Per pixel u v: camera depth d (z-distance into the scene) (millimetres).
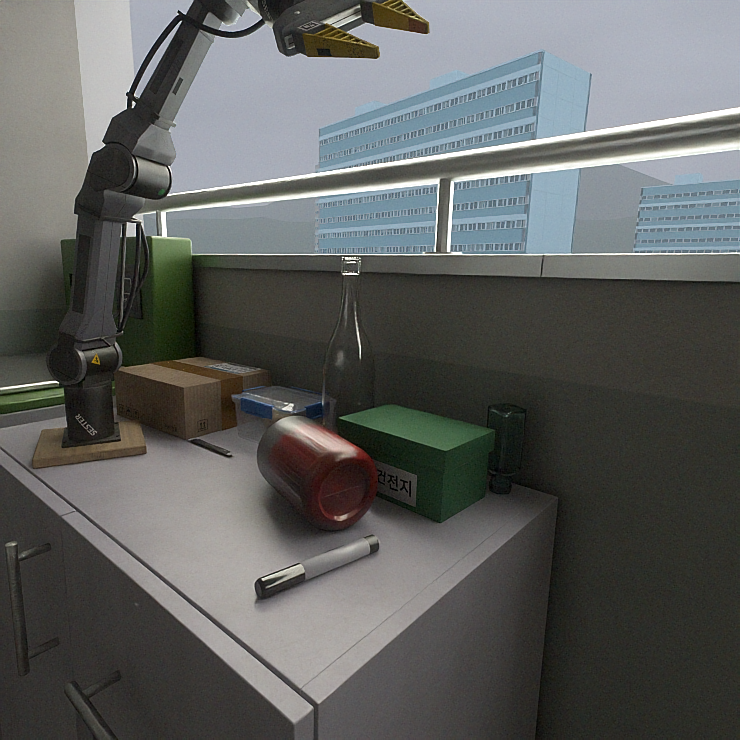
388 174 846
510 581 569
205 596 442
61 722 677
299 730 328
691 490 567
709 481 555
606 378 610
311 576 464
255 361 1064
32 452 765
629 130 613
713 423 545
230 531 550
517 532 564
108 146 652
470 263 697
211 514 586
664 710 617
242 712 364
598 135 635
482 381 719
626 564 623
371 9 526
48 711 713
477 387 725
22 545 699
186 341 1162
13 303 1372
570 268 611
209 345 1171
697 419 554
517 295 669
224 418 884
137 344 1164
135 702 497
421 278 764
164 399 850
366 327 849
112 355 784
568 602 678
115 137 647
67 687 495
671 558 589
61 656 642
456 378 746
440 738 488
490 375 709
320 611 426
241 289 1063
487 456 636
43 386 1010
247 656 378
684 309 549
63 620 618
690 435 561
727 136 553
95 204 679
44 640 684
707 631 576
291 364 989
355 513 554
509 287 675
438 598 447
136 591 463
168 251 1100
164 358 1128
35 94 1344
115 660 519
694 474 563
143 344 1145
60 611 622
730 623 560
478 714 552
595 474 633
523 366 676
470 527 571
